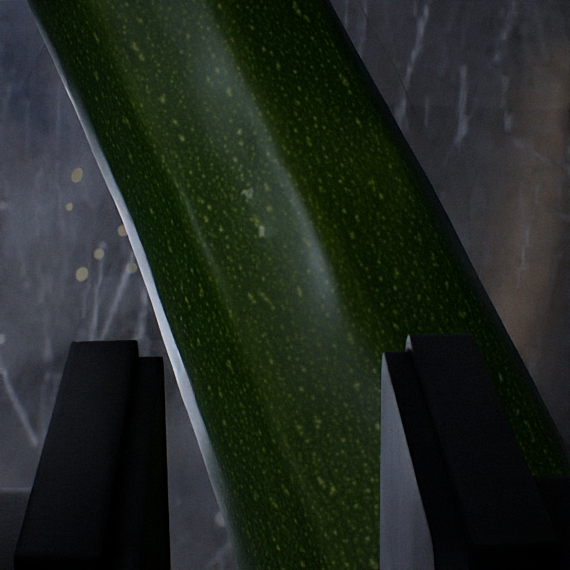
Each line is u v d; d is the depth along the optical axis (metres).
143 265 0.230
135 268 0.256
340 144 0.218
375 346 0.210
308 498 0.211
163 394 0.132
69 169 0.255
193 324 0.220
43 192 0.255
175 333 0.224
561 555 0.113
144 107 0.219
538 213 0.259
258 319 0.213
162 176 0.219
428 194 0.224
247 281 0.213
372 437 0.209
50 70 0.255
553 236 0.259
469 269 0.225
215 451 0.222
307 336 0.211
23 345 0.256
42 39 0.254
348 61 0.224
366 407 0.210
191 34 0.217
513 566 0.097
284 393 0.212
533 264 0.259
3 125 0.255
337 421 0.210
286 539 0.215
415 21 0.257
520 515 0.100
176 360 0.228
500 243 0.259
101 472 0.107
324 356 0.211
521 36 0.258
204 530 0.258
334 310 0.211
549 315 0.260
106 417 0.116
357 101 0.222
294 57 0.220
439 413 0.116
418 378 0.126
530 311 0.260
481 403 0.117
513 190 0.259
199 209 0.216
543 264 0.259
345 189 0.216
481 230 0.259
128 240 0.256
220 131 0.216
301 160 0.215
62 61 0.230
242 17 0.218
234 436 0.218
